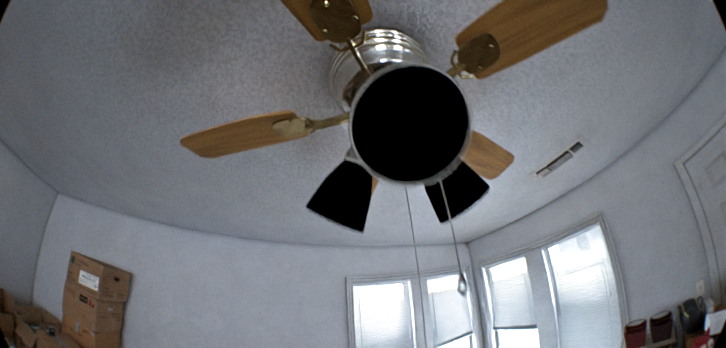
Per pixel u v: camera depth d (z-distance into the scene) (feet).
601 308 2.558
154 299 3.681
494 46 0.866
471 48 0.908
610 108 1.632
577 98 1.624
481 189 1.010
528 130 2.204
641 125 1.772
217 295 4.712
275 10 1.050
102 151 1.765
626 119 1.741
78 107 0.975
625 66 0.994
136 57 0.961
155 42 0.942
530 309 4.956
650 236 1.714
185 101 1.532
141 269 3.906
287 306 5.344
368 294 6.415
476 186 1.017
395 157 0.808
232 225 4.845
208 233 5.565
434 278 7.727
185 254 4.896
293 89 1.657
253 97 1.667
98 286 2.077
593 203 3.675
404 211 4.362
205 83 1.428
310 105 1.834
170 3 0.749
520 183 3.633
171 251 4.717
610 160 3.036
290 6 0.728
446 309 6.864
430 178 0.667
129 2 0.560
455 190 1.040
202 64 1.266
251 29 1.132
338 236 5.848
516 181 3.529
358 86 1.234
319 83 1.634
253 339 4.419
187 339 3.559
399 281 6.964
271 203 3.666
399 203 3.956
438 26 1.214
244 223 4.684
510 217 5.980
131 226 4.340
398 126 0.736
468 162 1.863
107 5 0.450
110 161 2.018
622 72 1.081
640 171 2.235
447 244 8.445
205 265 5.021
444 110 0.704
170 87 1.349
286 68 1.469
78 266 1.858
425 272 7.361
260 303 5.104
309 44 1.317
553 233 4.902
